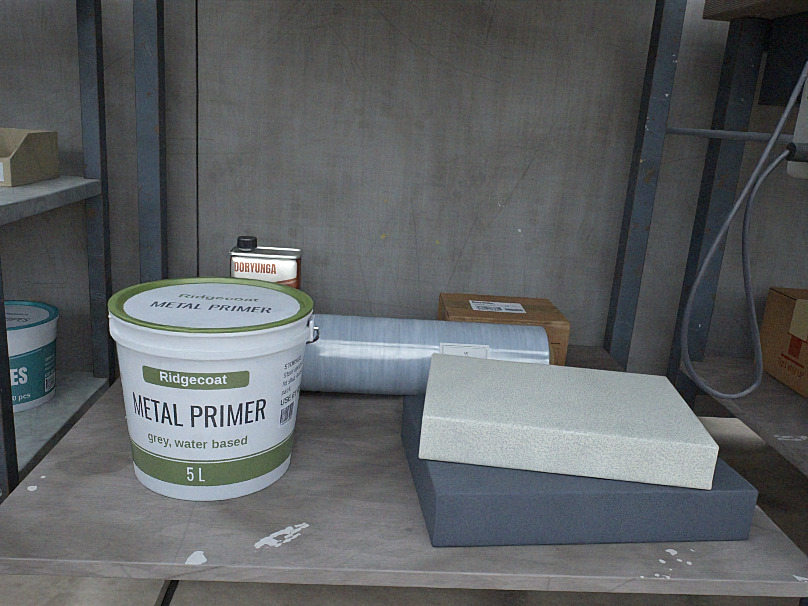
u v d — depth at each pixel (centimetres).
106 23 119.2
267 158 126.6
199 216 128.7
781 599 98.5
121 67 121.2
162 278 122.6
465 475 70.0
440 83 124.6
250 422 71.3
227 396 69.0
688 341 128.2
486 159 128.6
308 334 75.4
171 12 119.2
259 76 122.7
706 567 67.9
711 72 126.5
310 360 96.5
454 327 100.6
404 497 76.3
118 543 64.8
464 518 67.3
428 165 128.4
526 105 126.4
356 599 92.2
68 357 134.6
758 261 136.6
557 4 122.1
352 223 130.5
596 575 65.5
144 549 64.2
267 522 69.9
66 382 123.7
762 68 126.8
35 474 75.2
